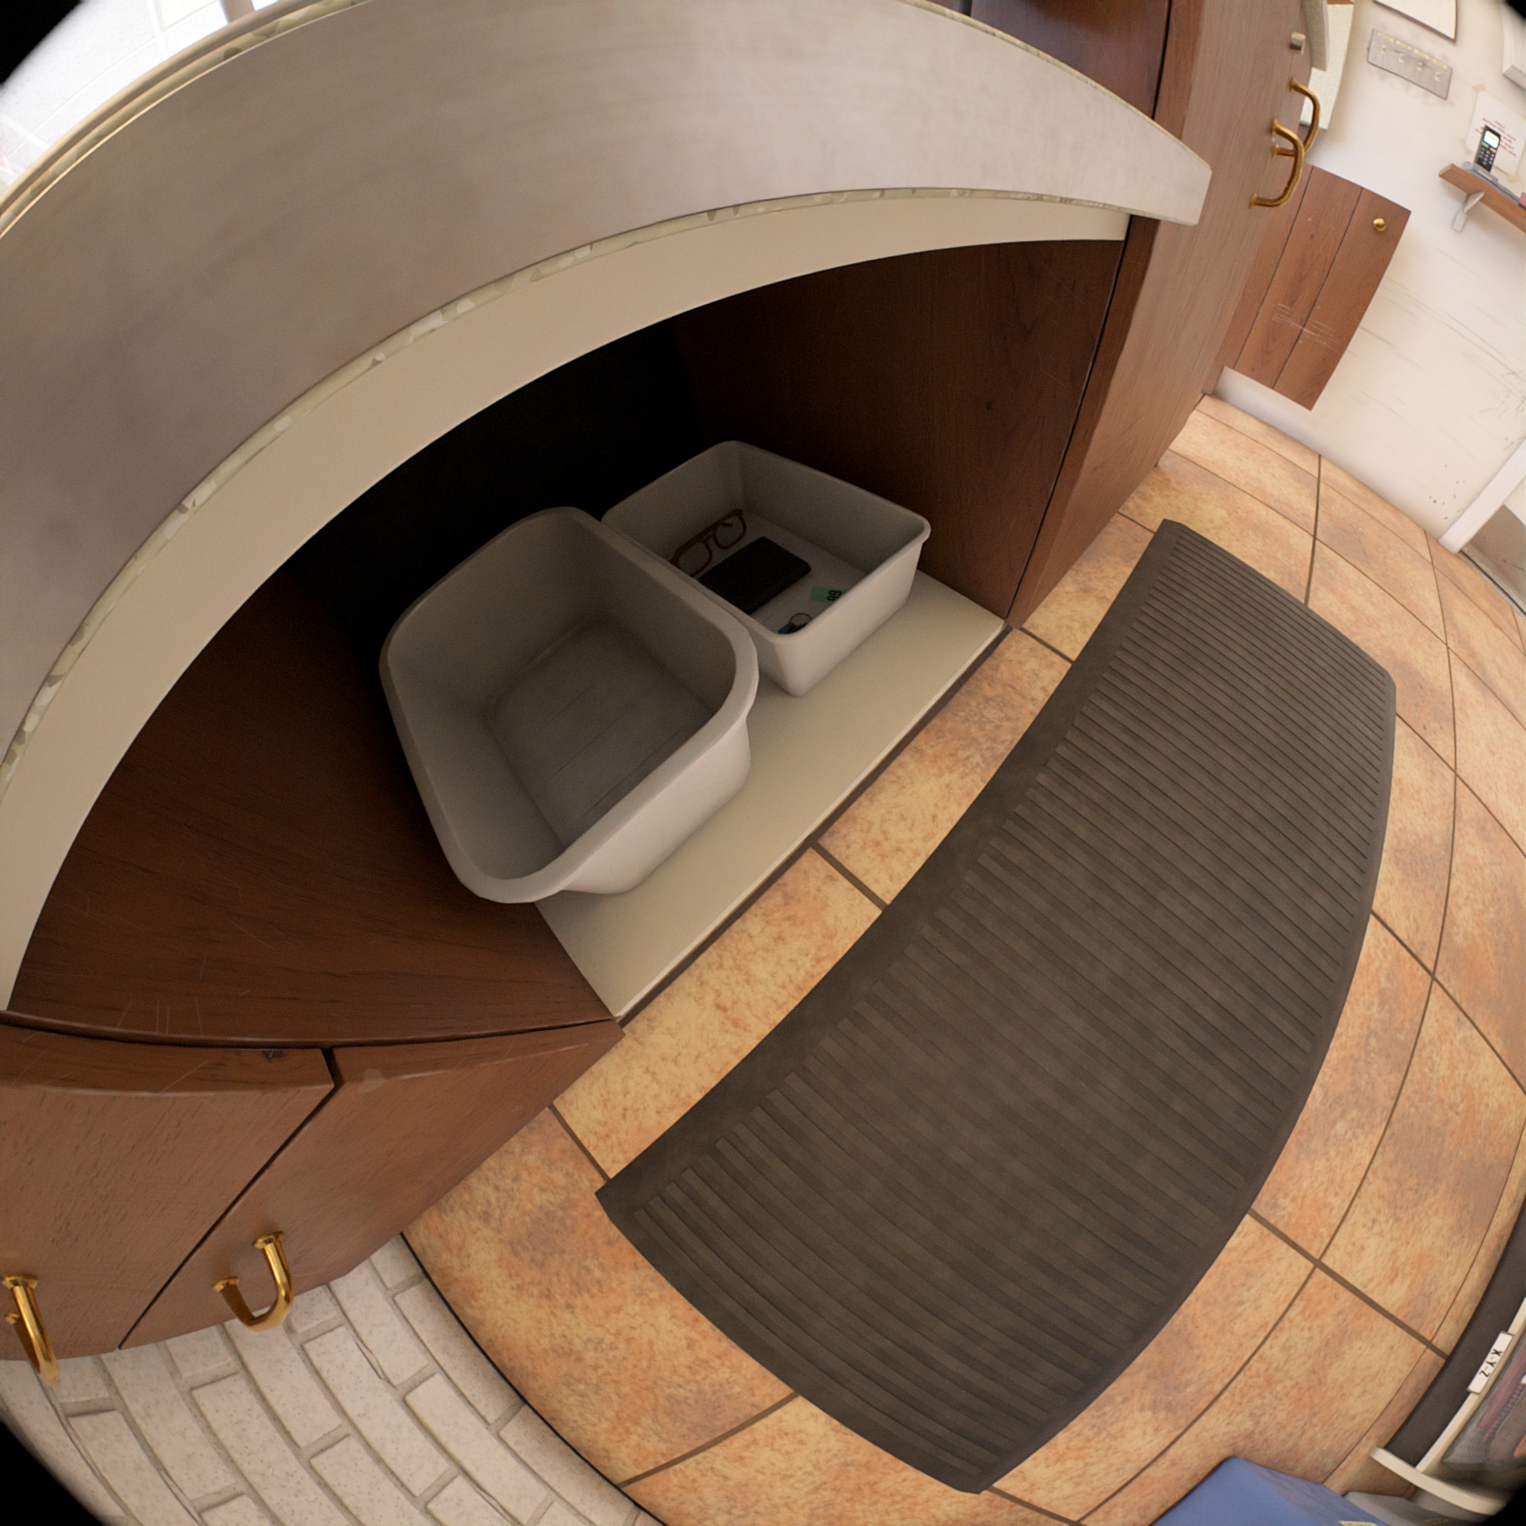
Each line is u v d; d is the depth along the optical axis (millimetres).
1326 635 571
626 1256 339
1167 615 617
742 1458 208
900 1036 422
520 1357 267
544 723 501
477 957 262
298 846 176
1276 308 661
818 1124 391
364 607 442
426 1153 202
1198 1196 290
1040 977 430
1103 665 589
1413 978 327
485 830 320
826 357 397
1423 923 352
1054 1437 183
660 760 465
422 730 343
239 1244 89
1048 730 558
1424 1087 256
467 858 269
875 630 504
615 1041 345
